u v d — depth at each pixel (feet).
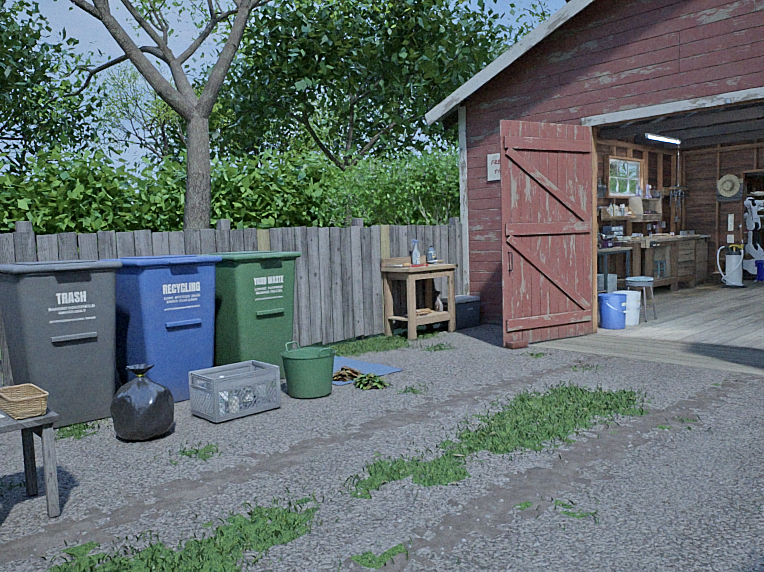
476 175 24.579
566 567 6.852
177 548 7.550
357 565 7.037
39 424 8.267
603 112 20.589
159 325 13.856
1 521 8.464
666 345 19.100
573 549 7.212
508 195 19.254
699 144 36.487
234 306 15.307
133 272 13.677
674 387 14.222
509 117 23.246
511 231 19.306
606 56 20.357
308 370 14.101
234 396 12.917
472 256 25.064
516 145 19.194
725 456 9.934
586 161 20.786
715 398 13.237
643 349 18.599
